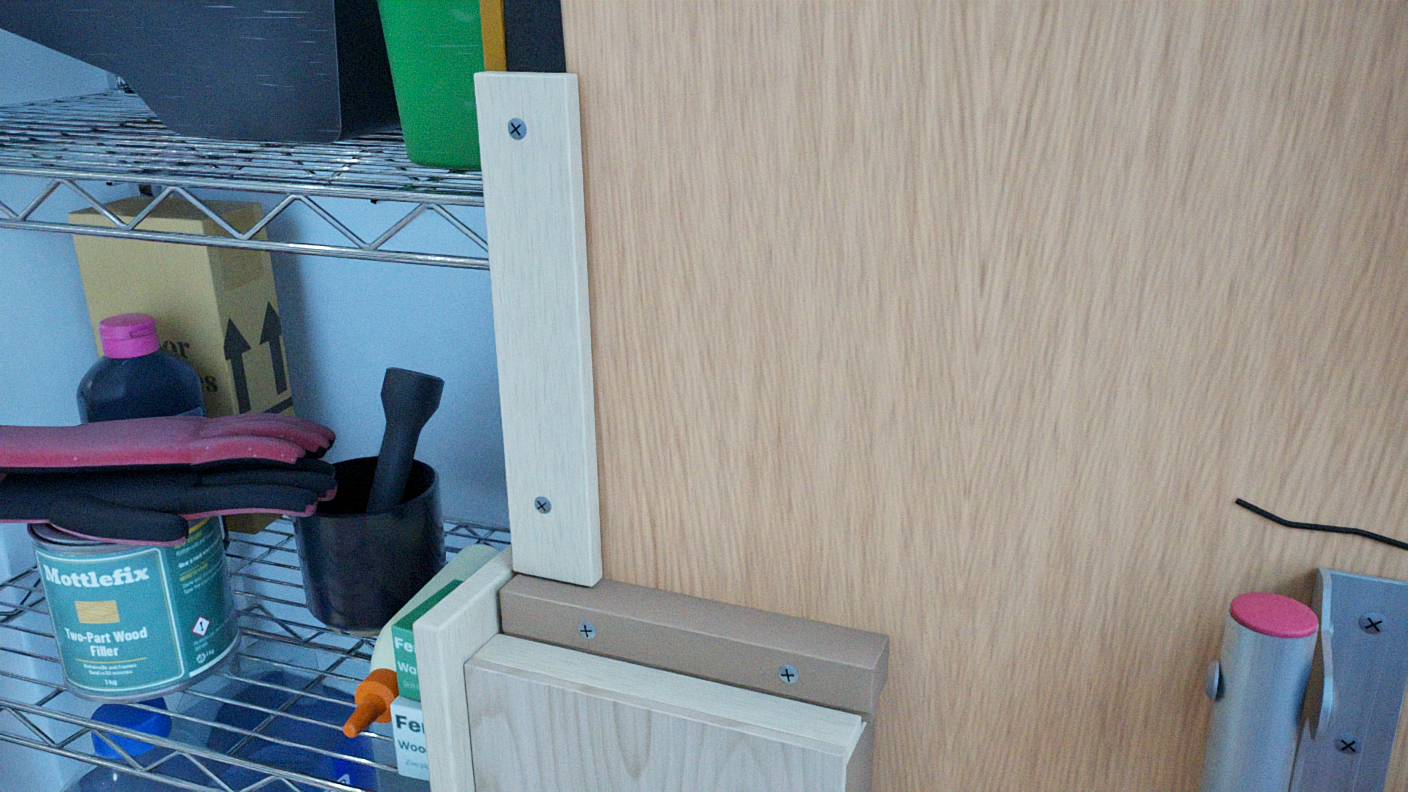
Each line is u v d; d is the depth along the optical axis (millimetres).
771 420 456
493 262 466
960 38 382
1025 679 450
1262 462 390
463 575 787
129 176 584
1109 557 421
